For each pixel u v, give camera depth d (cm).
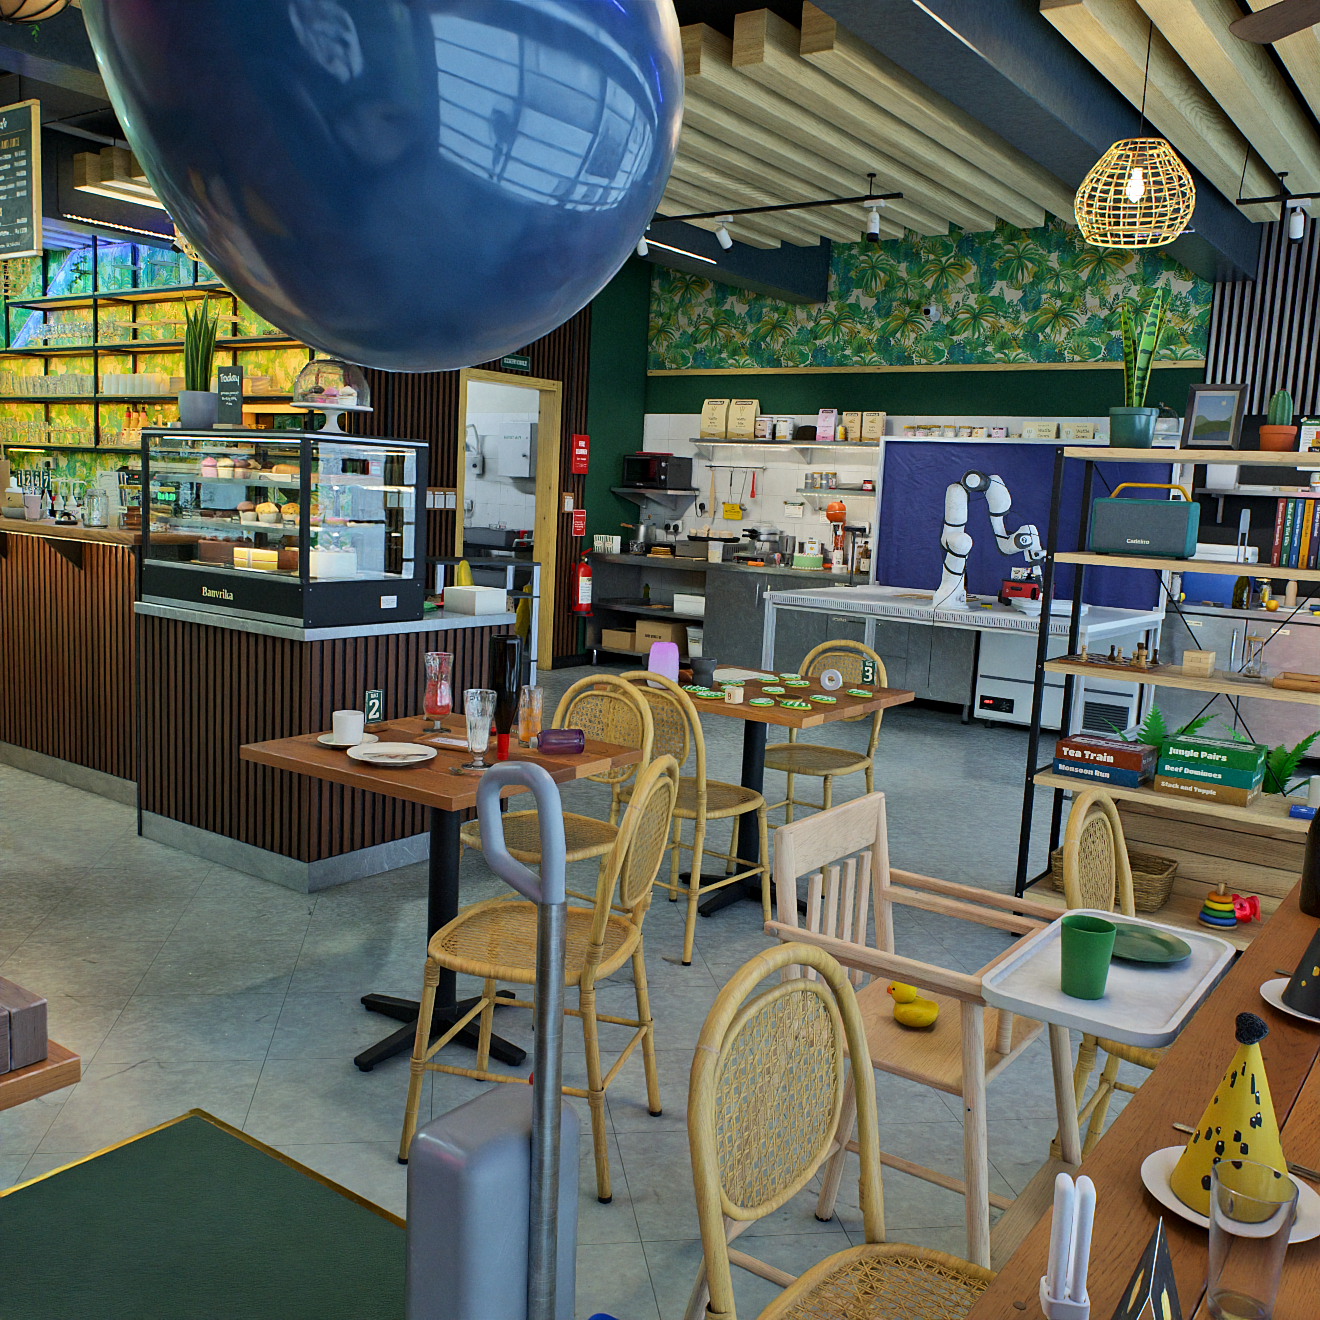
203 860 451.3
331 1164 257.3
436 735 319.2
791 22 472.0
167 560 451.0
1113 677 387.8
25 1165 251.4
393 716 442.9
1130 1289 92.3
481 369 855.2
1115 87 496.4
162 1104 278.0
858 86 479.0
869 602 669.0
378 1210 241.2
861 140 580.7
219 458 854.9
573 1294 156.3
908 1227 245.1
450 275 57.4
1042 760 703.4
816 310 912.2
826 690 430.4
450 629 460.8
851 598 689.7
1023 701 773.3
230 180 55.0
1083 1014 165.6
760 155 584.0
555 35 53.7
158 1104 277.9
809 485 901.9
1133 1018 168.0
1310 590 738.0
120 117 58.1
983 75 409.1
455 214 55.2
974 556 765.2
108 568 513.5
